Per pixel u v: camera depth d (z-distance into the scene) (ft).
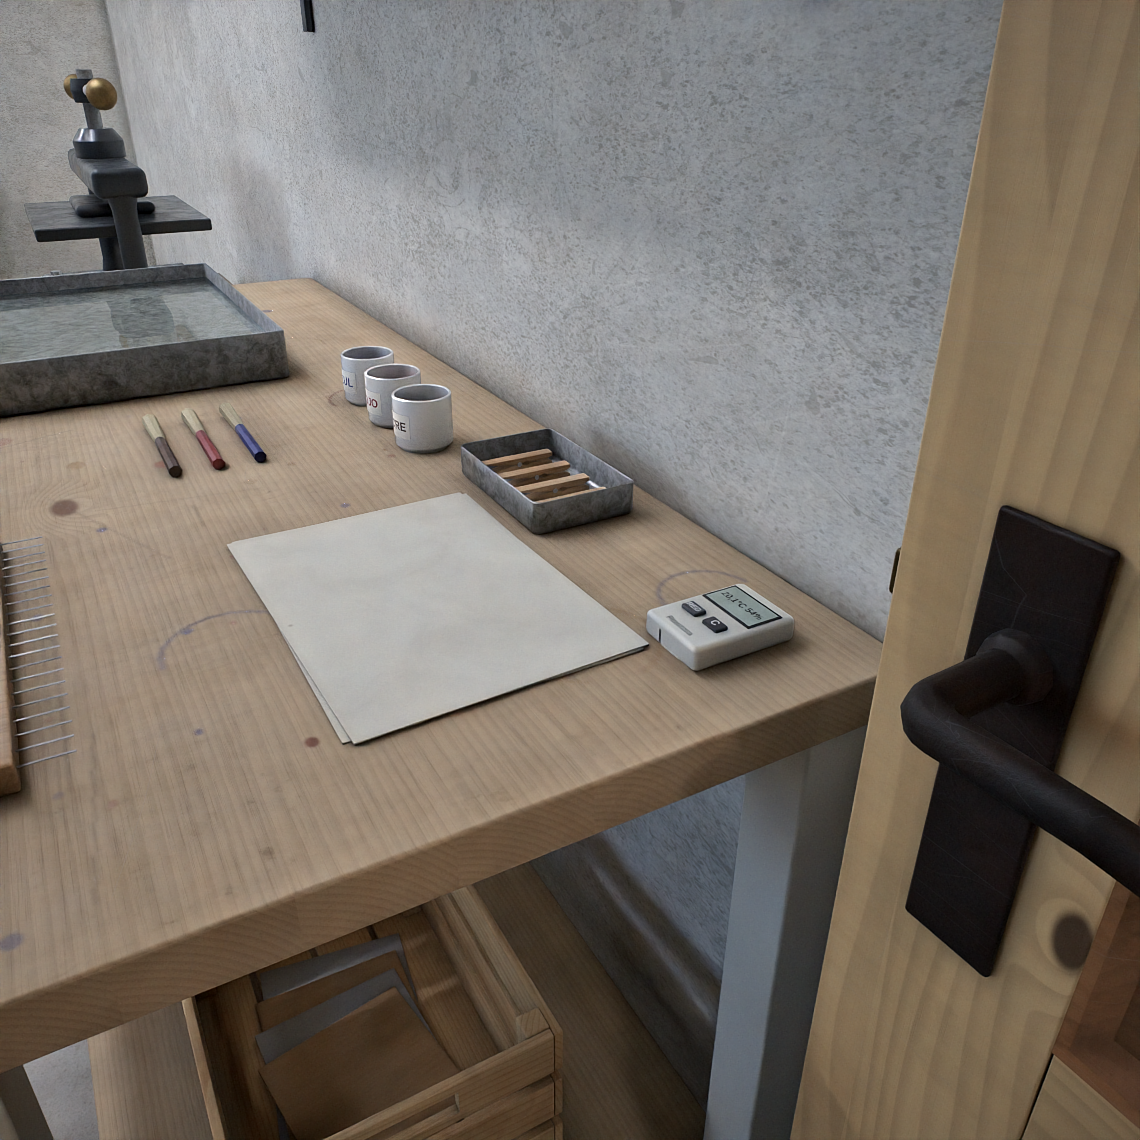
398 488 2.920
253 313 4.239
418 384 3.249
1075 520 0.935
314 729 1.869
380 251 4.581
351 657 2.075
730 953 2.600
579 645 2.123
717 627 2.077
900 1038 1.358
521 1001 3.079
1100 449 0.896
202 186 8.205
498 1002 3.327
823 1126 1.585
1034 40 0.857
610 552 2.548
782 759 2.181
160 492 2.884
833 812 2.239
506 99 3.153
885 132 1.856
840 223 2.009
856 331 2.039
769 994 2.469
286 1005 3.655
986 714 1.070
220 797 1.695
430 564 2.460
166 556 2.514
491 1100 2.836
